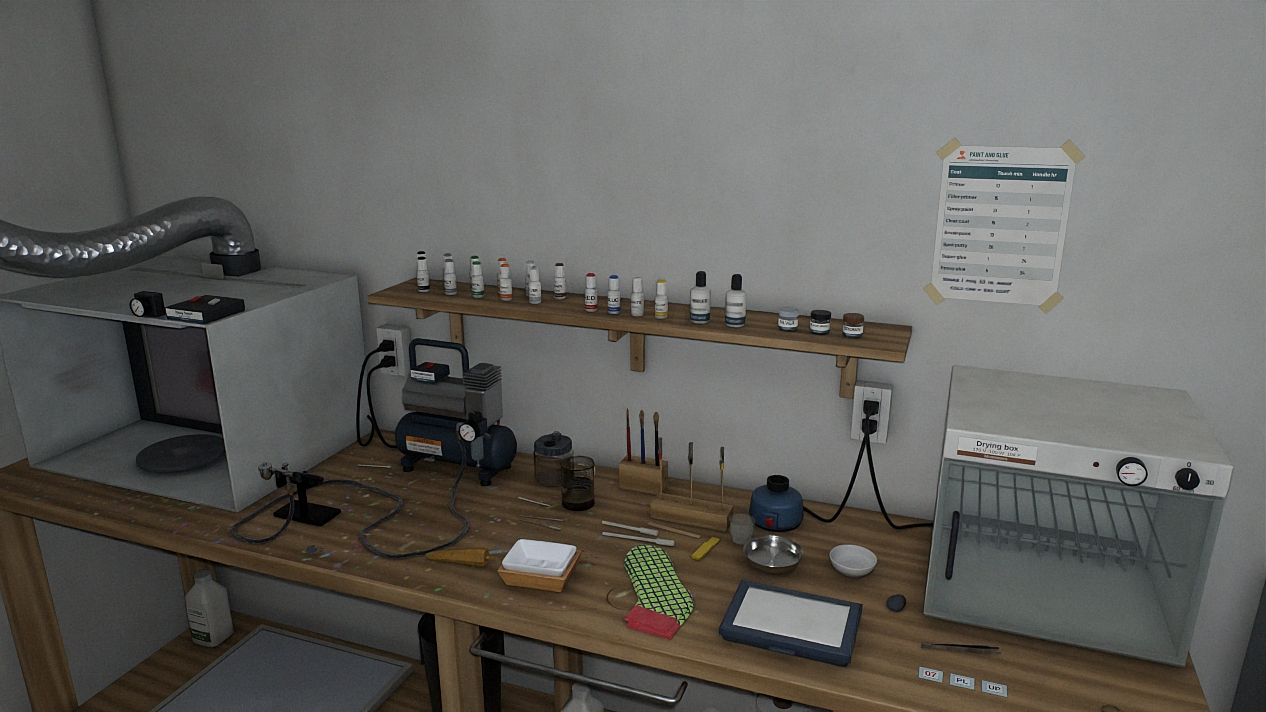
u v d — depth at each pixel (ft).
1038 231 5.133
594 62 5.758
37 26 6.673
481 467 6.357
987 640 4.631
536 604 4.926
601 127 5.873
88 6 7.033
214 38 6.739
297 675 7.514
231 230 6.708
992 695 4.227
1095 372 5.256
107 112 7.289
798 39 5.279
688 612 4.829
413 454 6.517
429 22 6.080
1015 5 4.837
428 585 5.102
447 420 6.352
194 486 6.239
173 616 8.531
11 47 6.512
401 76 6.279
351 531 5.687
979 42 4.951
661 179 5.836
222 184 7.135
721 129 5.600
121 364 7.173
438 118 6.276
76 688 7.624
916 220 5.353
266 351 6.001
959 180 5.200
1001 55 4.932
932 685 4.294
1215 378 5.042
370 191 6.660
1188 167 4.781
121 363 7.172
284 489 6.242
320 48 6.441
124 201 7.529
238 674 7.524
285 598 8.360
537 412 6.731
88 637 7.678
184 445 6.736
